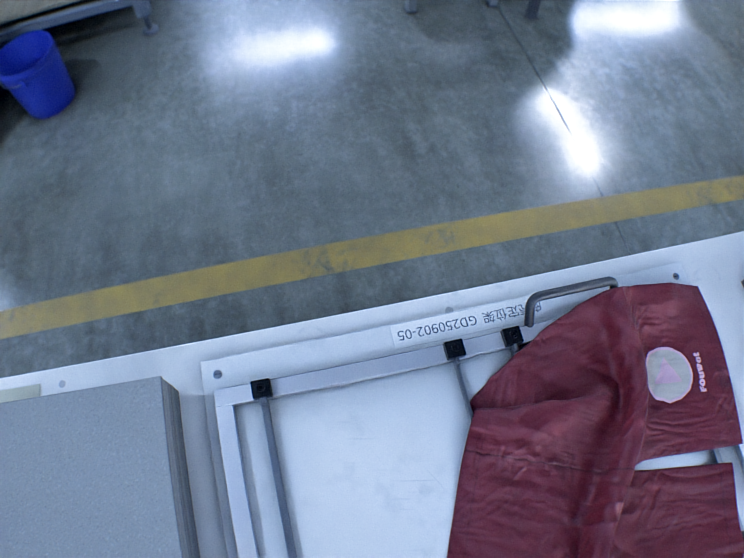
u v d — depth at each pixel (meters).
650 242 1.572
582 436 0.548
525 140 1.735
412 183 1.650
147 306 1.468
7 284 1.494
